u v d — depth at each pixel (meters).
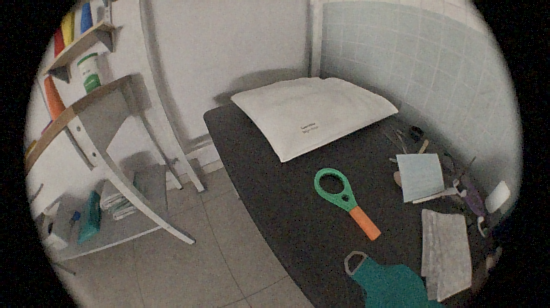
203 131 0.827
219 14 0.483
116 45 0.284
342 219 0.196
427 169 0.211
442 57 0.238
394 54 0.401
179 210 0.770
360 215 0.183
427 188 0.198
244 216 0.764
